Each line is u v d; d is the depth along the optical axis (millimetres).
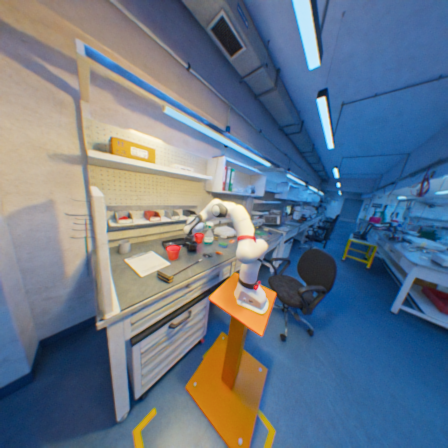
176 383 951
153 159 1077
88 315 1220
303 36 738
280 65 1557
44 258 948
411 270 1699
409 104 1898
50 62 785
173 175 1327
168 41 1055
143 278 835
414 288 2196
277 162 3083
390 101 1885
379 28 1138
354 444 792
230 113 1691
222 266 1162
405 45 1233
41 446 680
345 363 1192
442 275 1546
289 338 1349
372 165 4780
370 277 2725
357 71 1521
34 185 846
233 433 774
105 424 761
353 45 1280
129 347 785
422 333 1584
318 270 1456
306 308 1232
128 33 889
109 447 698
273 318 1549
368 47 1282
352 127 2616
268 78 1523
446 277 1529
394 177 4030
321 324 1545
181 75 1180
